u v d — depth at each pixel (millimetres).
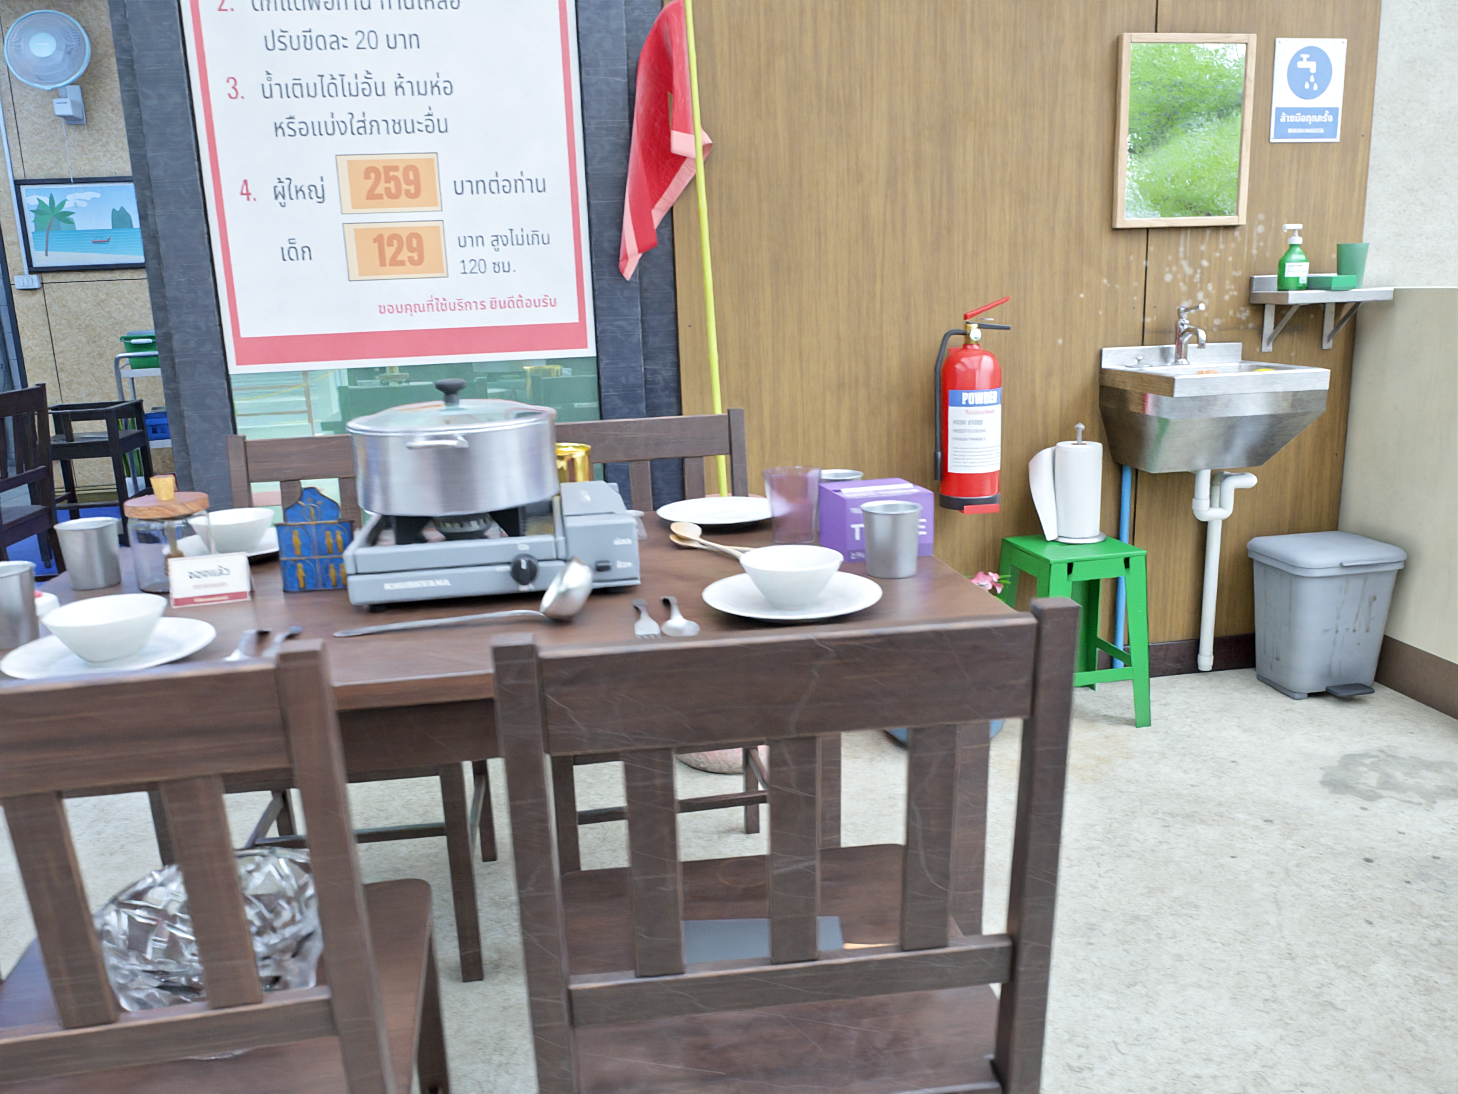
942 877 853
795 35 2572
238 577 1387
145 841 2361
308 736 767
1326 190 2870
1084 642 3011
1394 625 2915
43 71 5628
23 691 721
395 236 2515
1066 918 1953
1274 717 2789
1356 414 2998
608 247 2583
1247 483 2803
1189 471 2840
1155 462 2715
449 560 1294
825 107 2619
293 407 6169
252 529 1591
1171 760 2569
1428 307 2720
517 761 770
